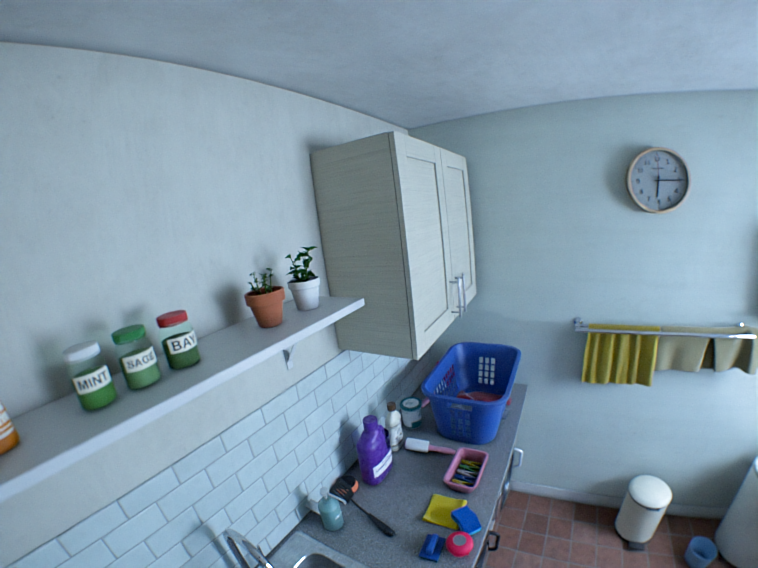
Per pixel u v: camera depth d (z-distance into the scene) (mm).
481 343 1700
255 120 841
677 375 1218
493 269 1651
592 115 1180
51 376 442
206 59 635
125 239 570
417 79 976
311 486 1057
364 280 1053
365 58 789
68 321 475
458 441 1338
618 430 1445
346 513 1030
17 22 286
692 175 1003
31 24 306
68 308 475
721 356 1020
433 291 1145
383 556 839
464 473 1117
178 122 646
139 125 568
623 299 1314
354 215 1007
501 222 1563
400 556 831
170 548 597
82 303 498
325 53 731
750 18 371
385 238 970
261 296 705
